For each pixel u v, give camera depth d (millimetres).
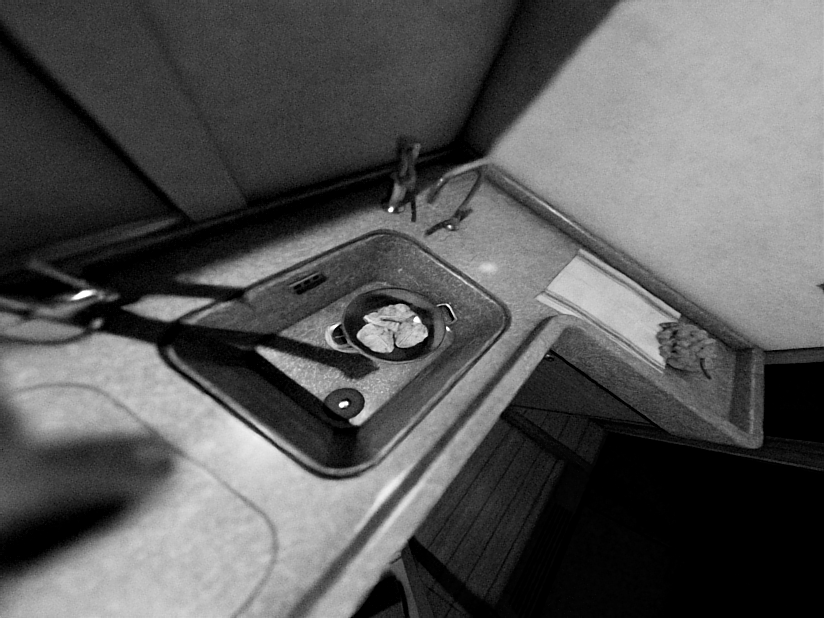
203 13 172
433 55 318
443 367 415
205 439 224
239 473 220
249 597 191
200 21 174
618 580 741
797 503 643
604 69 345
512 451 1198
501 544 1016
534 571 937
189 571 188
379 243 425
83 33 145
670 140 361
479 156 528
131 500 58
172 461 71
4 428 56
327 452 295
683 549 707
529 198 527
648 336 466
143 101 183
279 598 195
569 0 317
